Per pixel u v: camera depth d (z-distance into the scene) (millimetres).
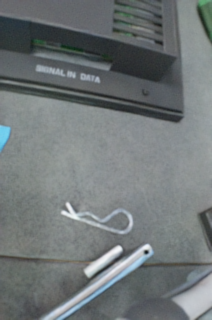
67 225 227
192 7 359
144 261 224
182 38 332
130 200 250
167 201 261
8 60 228
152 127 279
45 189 229
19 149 232
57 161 239
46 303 204
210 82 324
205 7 336
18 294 199
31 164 232
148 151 270
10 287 199
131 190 253
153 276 237
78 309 195
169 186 266
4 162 225
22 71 230
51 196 229
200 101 310
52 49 249
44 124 245
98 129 260
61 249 220
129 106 261
